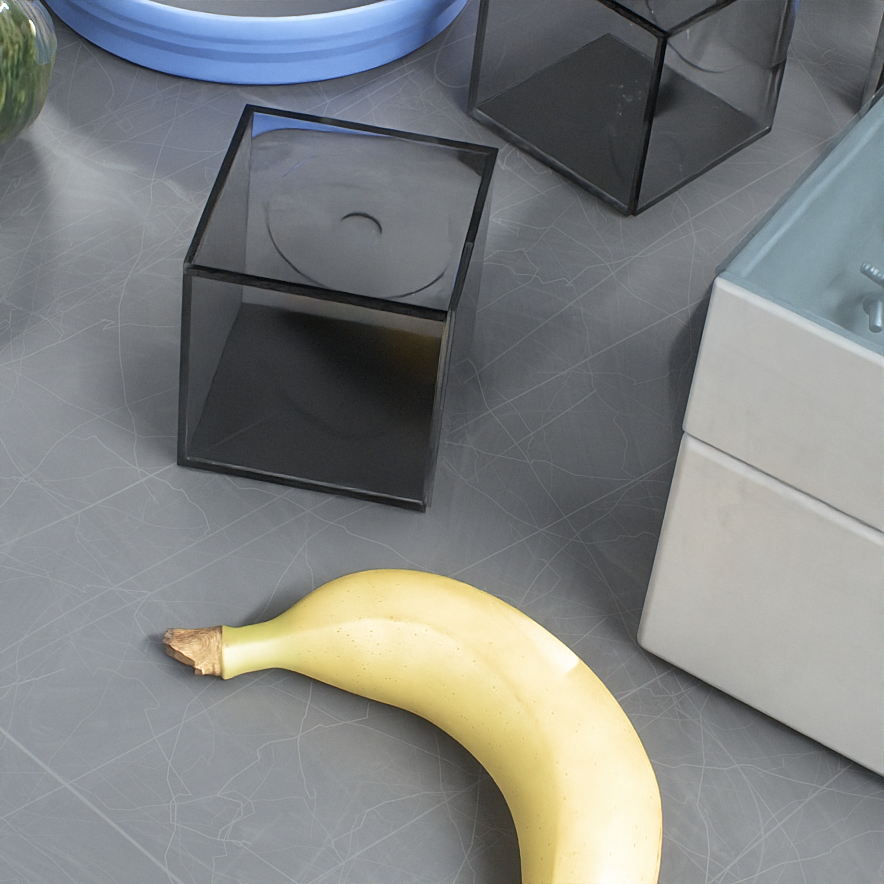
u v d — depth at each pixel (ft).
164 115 2.822
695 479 2.122
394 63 2.929
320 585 2.335
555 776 2.055
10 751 2.164
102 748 2.176
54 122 2.797
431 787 2.177
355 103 2.866
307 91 2.875
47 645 2.254
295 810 2.146
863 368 1.945
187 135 2.799
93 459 2.426
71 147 2.767
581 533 2.411
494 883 2.109
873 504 2.021
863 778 2.222
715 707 2.269
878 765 2.193
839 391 1.973
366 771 2.184
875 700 2.148
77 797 2.135
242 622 2.294
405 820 2.149
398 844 2.130
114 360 2.528
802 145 2.885
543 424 2.514
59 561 2.328
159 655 2.257
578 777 2.050
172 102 2.840
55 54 2.702
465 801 2.169
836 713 2.186
